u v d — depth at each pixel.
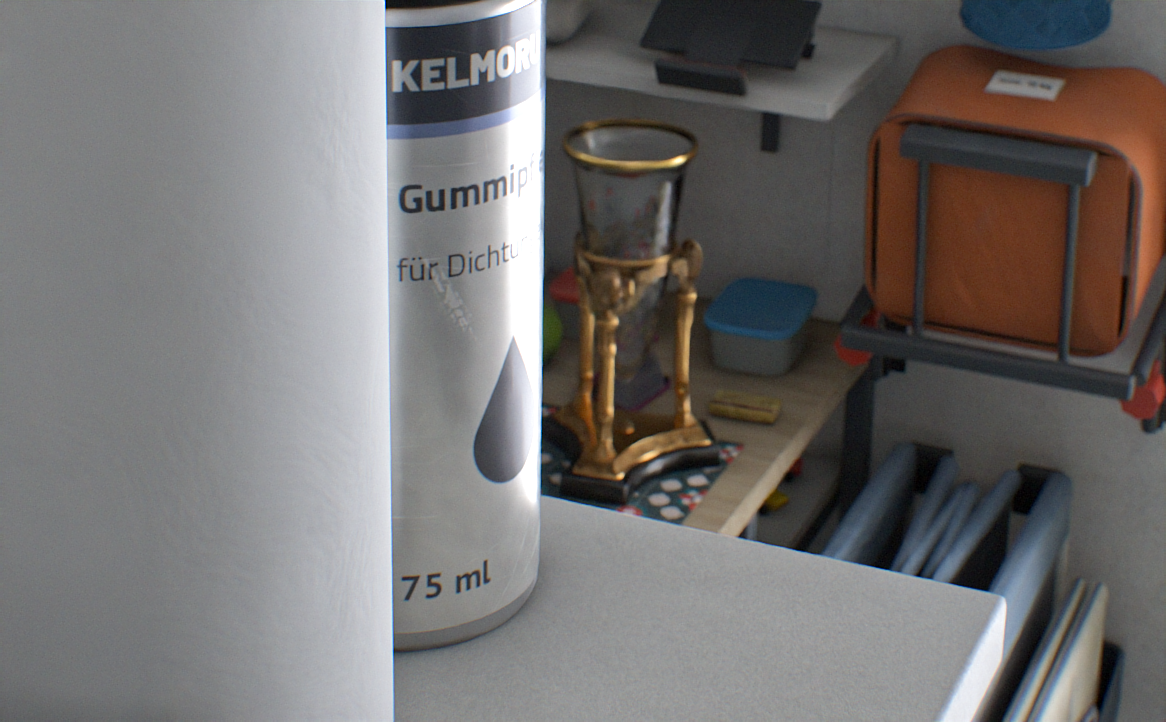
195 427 0.394
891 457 2.770
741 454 2.538
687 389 2.494
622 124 2.446
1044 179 2.415
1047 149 2.427
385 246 0.426
